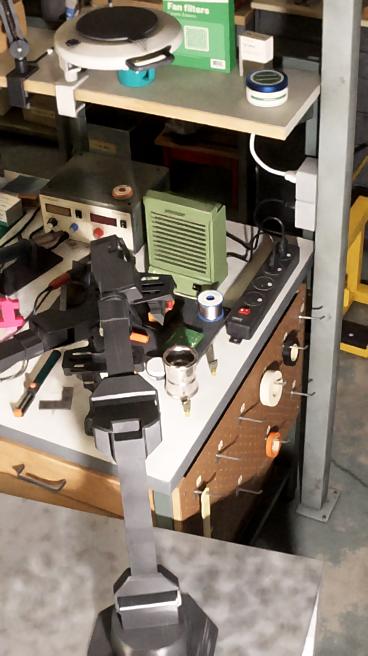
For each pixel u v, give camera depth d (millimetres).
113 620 1589
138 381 1502
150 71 1960
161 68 2075
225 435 2002
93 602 1712
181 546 1795
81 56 1667
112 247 1618
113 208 2215
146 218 2118
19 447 1986
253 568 1751
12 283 2221
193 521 1957
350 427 3018
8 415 1928
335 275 2247
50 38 2220
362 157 3391
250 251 2180
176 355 1939
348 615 2521
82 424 1902
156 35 1690
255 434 2202
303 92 1970
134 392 1493
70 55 1679
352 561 2649
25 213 2437
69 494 2005
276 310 2124
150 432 1448
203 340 2052
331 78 1946
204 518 1938
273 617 1672
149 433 1448
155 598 1549
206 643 1630
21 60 2061
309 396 2519
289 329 2234
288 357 2183
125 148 3879
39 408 1933
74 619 1687
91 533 1827
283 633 1646
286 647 1625
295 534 2729
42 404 1941
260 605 1692
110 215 2229
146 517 1482
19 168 4214
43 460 1970
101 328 1579
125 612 1544
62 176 2320
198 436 1866
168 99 1970
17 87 2075
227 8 1951
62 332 1743
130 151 3877
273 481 2669
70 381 1992
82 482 1957
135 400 1507
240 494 2219
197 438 1862
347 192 2128
